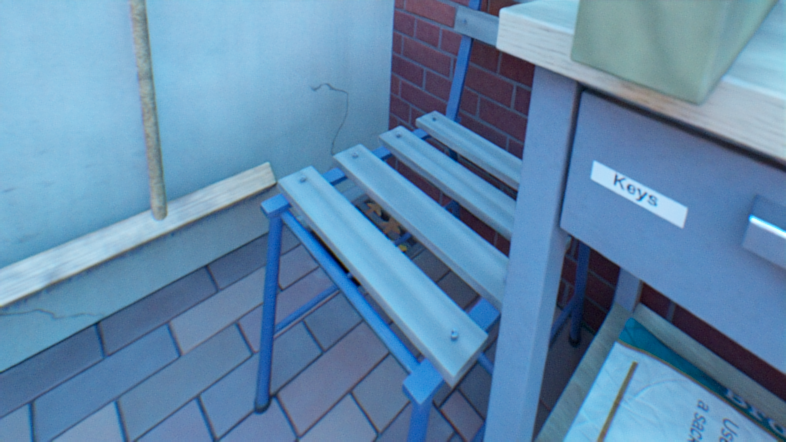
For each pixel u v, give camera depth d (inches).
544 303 15.03
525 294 15.03
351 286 22.58
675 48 7.45
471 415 30.71
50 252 28.97
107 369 31.33
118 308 35.49
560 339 36.78
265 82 40.93
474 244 24.47
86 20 29.72
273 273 27.73
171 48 34.13
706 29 7.08
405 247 44.66
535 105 13.69
